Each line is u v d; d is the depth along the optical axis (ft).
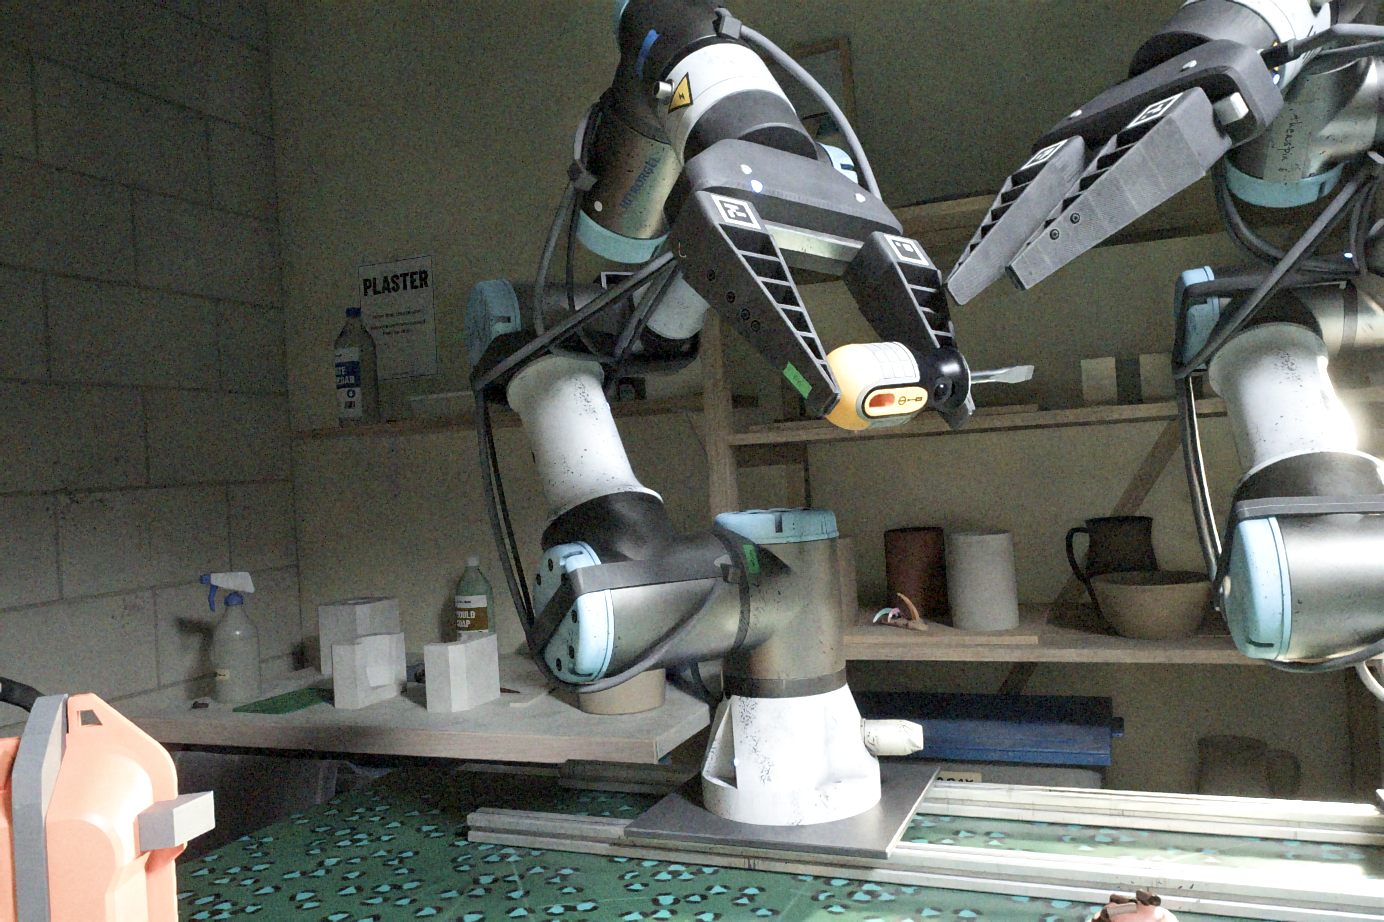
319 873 2.449
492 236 7.482
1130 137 1.500
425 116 7.683
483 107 7.499
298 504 8.156
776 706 2.383
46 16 6.490
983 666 6.254
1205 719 5.814
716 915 2.087
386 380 7.823
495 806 2.865
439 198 7.645
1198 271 2.566
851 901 2.113
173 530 7.115
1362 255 2.235
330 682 6.781
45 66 6.463
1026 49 6.127
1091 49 5.996
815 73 6.563
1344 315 2.426
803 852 2.256
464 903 2.223
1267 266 2.278
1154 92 1.537
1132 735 5.953
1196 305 2.509
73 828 1.189
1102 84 5.976
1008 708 5.568
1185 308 2.528
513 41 7.402
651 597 2.205
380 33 7.823
